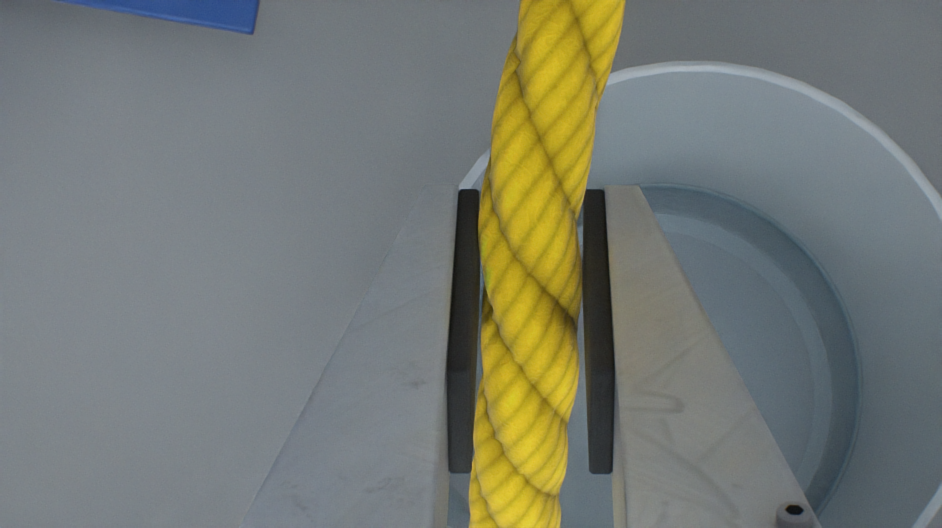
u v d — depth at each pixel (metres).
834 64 0.424
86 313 0.420
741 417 0.170
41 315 0.420
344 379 0.175
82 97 0.425
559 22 0.190
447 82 0.425
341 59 0.426
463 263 0.195
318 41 0.426
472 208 0.204
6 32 0.427
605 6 0.190
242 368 0.418
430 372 0.176
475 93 0.425
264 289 0.420
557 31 0.190
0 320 0.420
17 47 0.427
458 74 0.425
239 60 0.426
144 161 0.424
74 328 0.419
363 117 0.424
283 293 0.420
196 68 0.426
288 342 0.419
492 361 0.204
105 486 0.415
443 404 0.173
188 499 0.415
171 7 0.392
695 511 0.158
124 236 0.422
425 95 0.425
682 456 0.165
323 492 0.161
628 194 0.205
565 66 0.190
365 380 0.175
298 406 0.417
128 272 0.421
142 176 0.423
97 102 0.425
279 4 0.427
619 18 0.192
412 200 0.422
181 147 0.424
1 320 0.420
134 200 0.423
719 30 0.426
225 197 0.422
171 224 0.422
